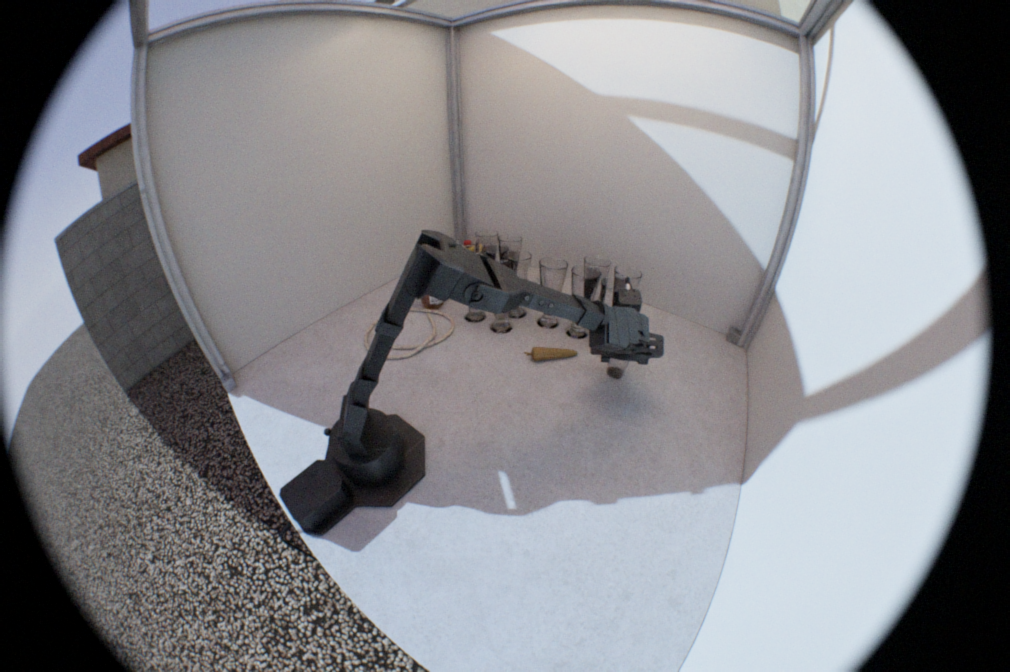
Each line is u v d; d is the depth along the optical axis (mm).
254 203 604
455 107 961
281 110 542
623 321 432
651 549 366
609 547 382
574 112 773
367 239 961
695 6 345
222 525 928
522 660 246
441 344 806
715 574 299
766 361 553
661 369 706
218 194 509
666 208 766
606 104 702
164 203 389
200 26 204
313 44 494
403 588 336
